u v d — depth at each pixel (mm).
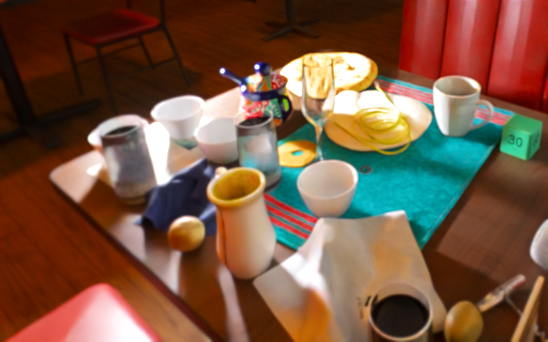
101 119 2524
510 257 682
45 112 2601
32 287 1556
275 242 670
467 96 903
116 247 738
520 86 1482
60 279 1583
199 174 819
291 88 1153
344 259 644
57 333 910
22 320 1447
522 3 1420
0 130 2351
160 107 979
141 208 787
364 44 3452
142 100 2711
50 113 2495
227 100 1124
